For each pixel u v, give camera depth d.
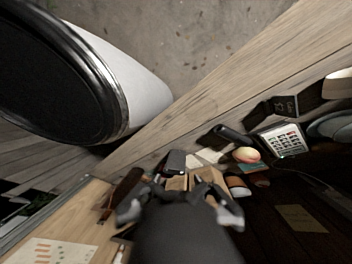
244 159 0.294
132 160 0.501
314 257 0.252
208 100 0.252
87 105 0.217
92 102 0.210
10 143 0.960
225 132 0.233
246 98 0.237
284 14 0.151
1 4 0.121
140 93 0.285
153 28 0.691
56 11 0.697
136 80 0.270
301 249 0.272
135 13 0.656
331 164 0.344
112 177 0.692
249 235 0.351
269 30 0.163
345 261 0.228
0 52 0.168
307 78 0.198
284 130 0.224
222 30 0.656
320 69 0.187
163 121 0.314
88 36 0.196
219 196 0.117
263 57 0.186
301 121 0.257
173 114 0.292
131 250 0.051
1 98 0.236
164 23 0.669
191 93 0.246
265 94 0.227
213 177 0.380
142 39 0.737
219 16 0.619
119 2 0.633
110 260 0.525
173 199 0.106
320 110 0.234
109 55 0.212
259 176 0.403
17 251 0.391
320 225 0.283
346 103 0.218
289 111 0.199
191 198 0.099
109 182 0.771
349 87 0.166
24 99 0.229
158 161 0.476
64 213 0.532
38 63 0.172
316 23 0.153
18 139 1.016
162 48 0.757
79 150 1.329
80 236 0.515
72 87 0.193
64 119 0.256
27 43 0.154
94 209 0.556
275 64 0.190
